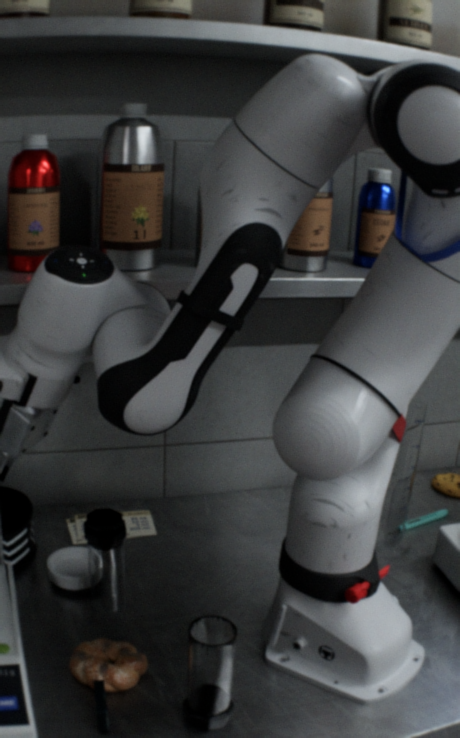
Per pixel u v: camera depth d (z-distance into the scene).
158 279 0.874
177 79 0.979
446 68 0.524
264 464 1.253
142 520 1.141
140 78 0.964
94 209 1.019
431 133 0.526
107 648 0.809
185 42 0.810
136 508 1.181
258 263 0.642
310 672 0.807
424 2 0.887
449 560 0.997
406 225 0.653
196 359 0.684
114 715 0.731
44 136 0.847
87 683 0.766
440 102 0.515
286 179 0.626
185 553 1.063
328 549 0.784
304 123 0.597
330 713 0.750
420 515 1.194
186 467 1.214
